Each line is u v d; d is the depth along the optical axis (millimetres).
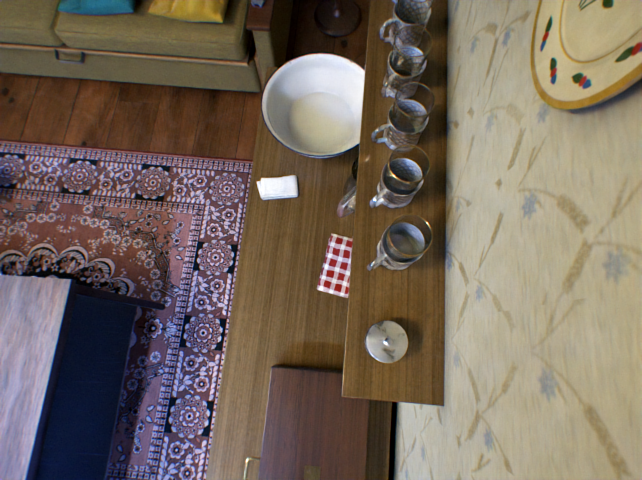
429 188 655
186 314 1772
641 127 242
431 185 657
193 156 1976
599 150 279
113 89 2083
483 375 442
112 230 1874
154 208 1903
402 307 604
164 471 1607
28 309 1075
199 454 1624
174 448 1630
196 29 1632
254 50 2021
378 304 605
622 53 244
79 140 2004
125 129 2021
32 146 1989
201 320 1765
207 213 1897
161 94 2075
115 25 1638
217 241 1861
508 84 443
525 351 355
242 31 1648
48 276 1816
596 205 277
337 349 907
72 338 1528
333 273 946
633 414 229
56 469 1410
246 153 1987
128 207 1905
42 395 1018
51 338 1055
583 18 292
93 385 1484
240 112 2048
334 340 912
